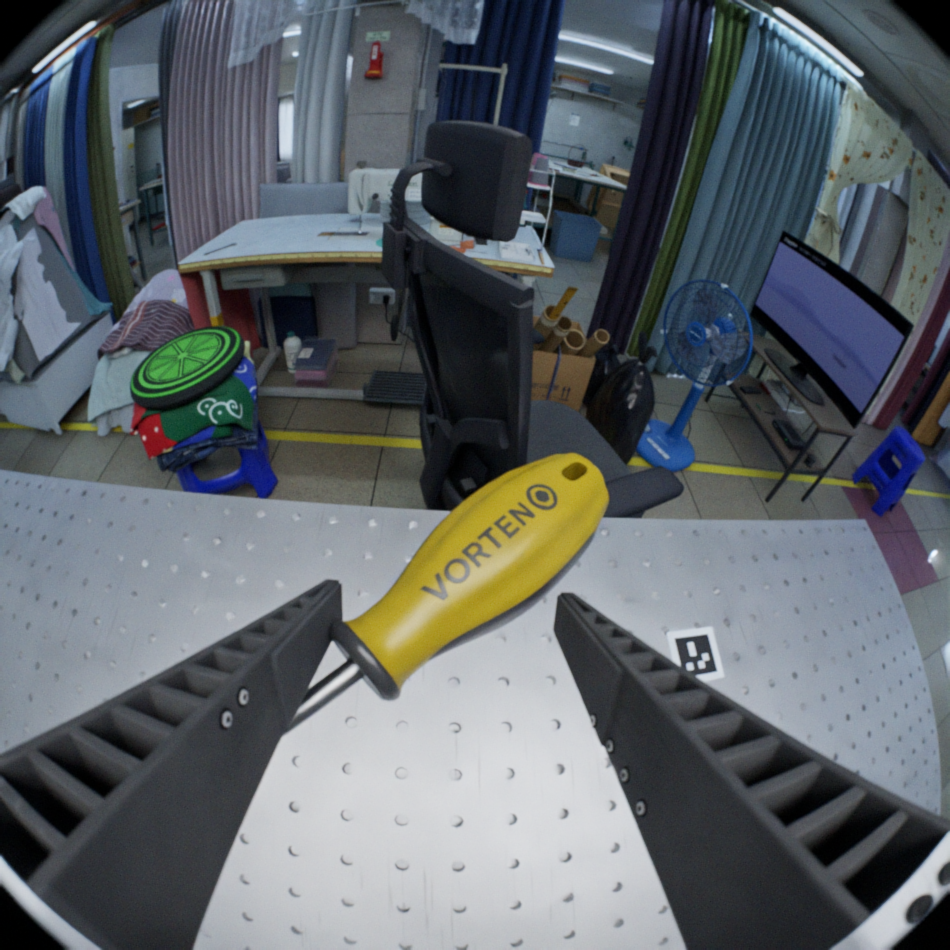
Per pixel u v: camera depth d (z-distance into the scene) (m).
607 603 0.487
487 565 0.107
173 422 0.986
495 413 0.627
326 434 1.691
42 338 1.153
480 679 0.408
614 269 2.031
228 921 0.162
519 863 0.273
